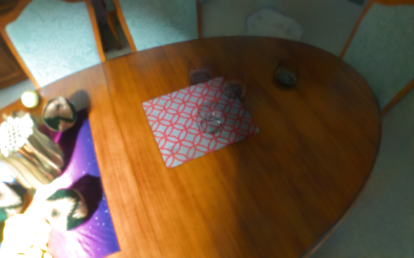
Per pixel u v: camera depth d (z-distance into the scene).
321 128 0.850
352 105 0.910
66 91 0.966
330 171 0.756
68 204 0.590
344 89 0.958
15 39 0.956
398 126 1.764
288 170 0.762
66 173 0.757
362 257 1.246
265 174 0.756
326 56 1.076
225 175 0.756
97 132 0.849
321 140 0.822
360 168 0.758
